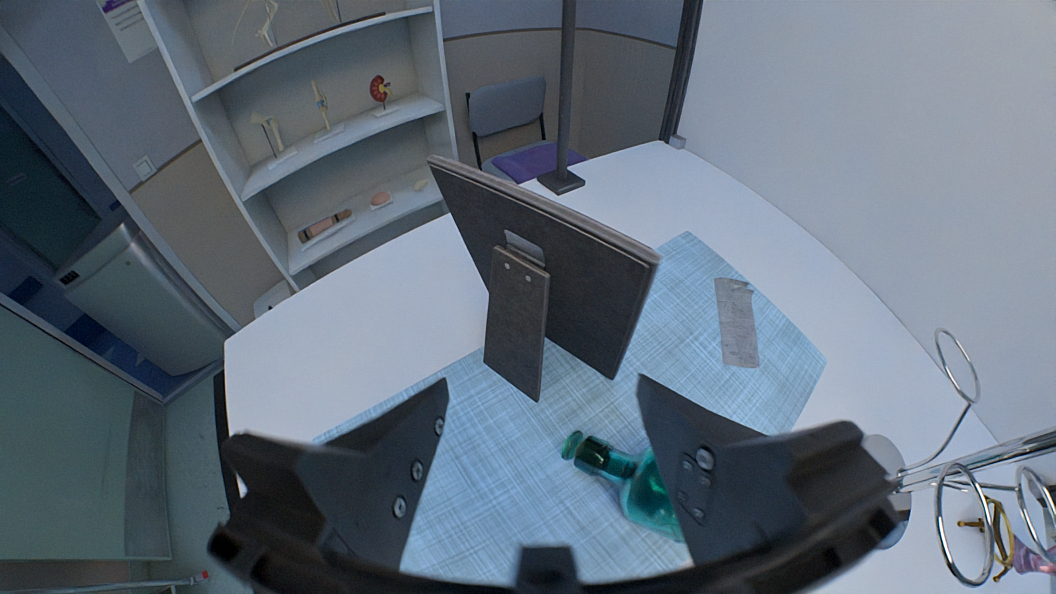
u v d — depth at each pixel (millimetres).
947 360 252
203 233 807
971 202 163
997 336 158
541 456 260
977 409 193
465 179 178
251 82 620
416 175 1316
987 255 158
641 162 581
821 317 351
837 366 300
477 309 359
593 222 146
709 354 321
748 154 516
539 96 1364
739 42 385
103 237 459
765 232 463
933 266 253
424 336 336
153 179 524
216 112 535
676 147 633
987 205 141
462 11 930
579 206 480
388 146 1186
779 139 440
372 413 277
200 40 390
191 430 915
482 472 249
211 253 879
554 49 1298
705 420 79
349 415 275
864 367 294
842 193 377
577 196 497
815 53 283
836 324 342
